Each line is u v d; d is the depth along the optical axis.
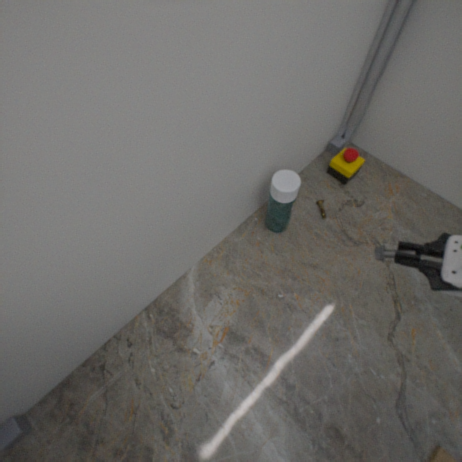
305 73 0.510
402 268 0.694
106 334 0.607
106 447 0.541
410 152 0.770
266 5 0.346
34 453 0.539
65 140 0.274
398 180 0.818
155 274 0.592
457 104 0.621
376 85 0.711
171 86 0.322
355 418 0.554
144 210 0.430
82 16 0.221
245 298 0.669
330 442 0.537
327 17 0.451
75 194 0.323
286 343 0.620
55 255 0.360
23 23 0.200
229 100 0.409
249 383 0.586
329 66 0.558
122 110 0.298
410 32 0.600
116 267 0.474
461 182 0.723
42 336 0.449
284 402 0.569
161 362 0.608
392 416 0.554
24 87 0.224
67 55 0.231
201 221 0.588
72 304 0.452
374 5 0.532
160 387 0.586
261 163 0.617
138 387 0.587
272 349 0.615
